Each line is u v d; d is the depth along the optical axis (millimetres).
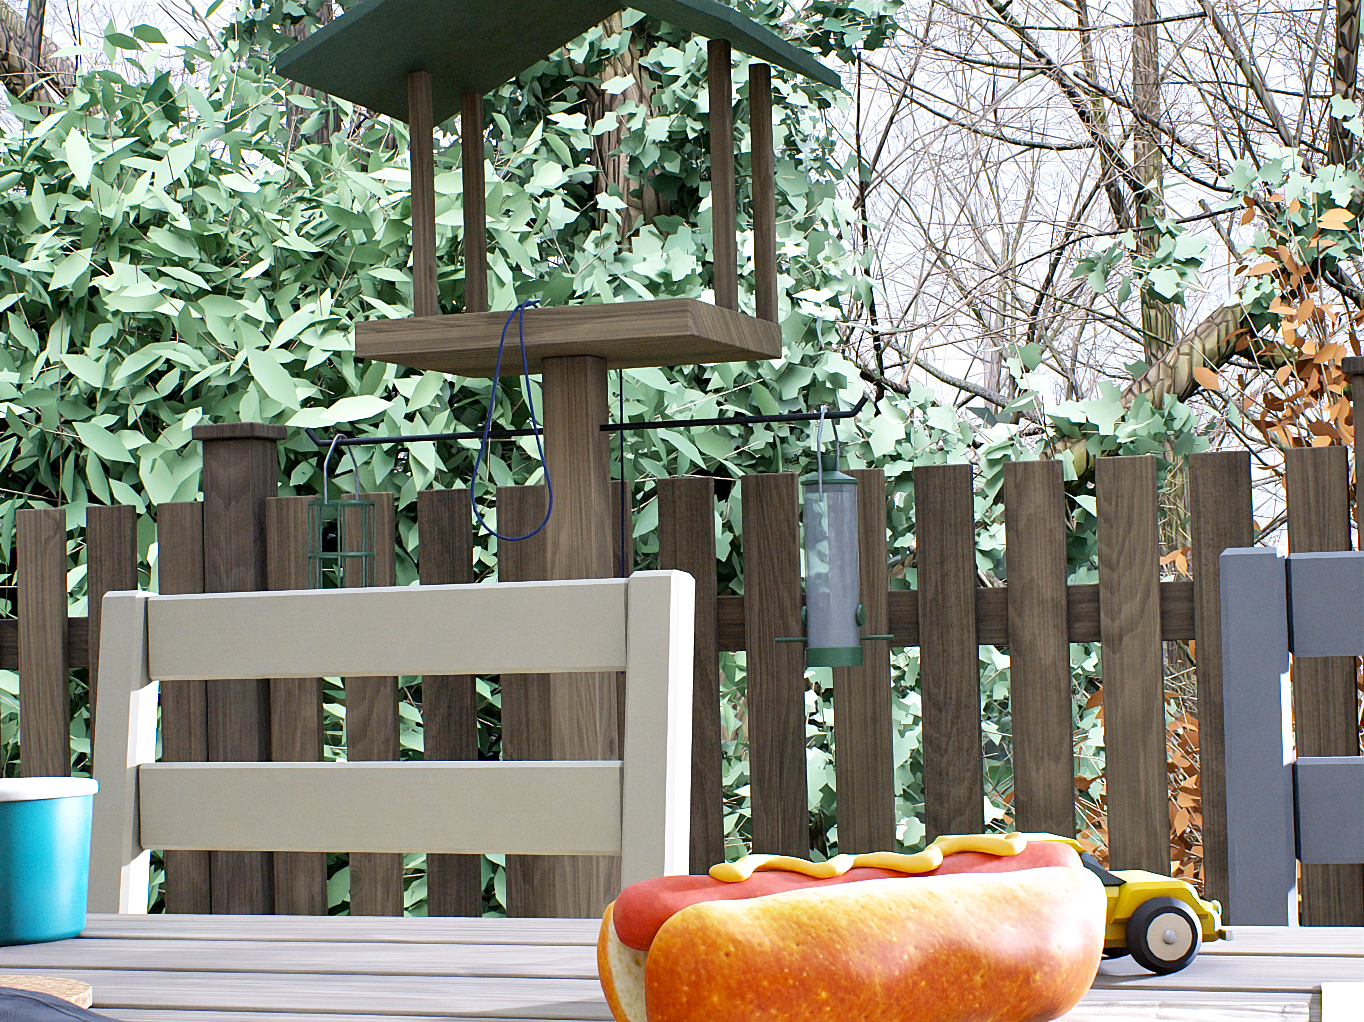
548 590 1615
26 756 3702
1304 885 3110
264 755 3578
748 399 7412
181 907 3613
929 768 3266
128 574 3656
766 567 3345
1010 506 3242
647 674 1574
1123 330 16614
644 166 7704
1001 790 19089
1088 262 8254
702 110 7650
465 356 3039
